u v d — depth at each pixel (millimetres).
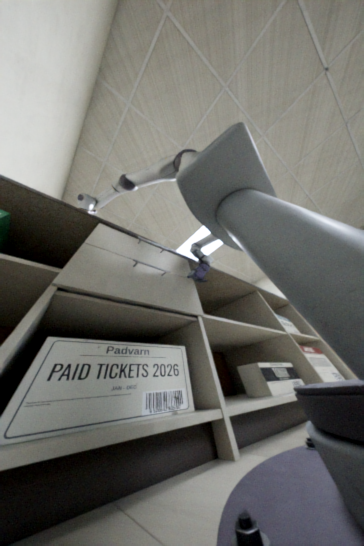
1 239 615
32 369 311
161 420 321
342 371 1168
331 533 109
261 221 341
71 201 2036
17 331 296
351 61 1321
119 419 325
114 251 615
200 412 379
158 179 708
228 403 532
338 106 1534
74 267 454
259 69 1313
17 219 672
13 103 772
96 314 505
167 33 1147
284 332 1030
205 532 176
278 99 1461
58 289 445
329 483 161
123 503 240
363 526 108
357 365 172
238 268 3481
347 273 190
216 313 1583
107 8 991
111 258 574
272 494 153
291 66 1314
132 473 276
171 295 609
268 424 500
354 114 1591
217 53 1233
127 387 373
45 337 632
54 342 362
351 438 113
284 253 267
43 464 236
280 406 584
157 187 1986
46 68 832
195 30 1147
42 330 572
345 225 251
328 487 155
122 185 811
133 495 257
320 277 210
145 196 2065
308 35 1203
